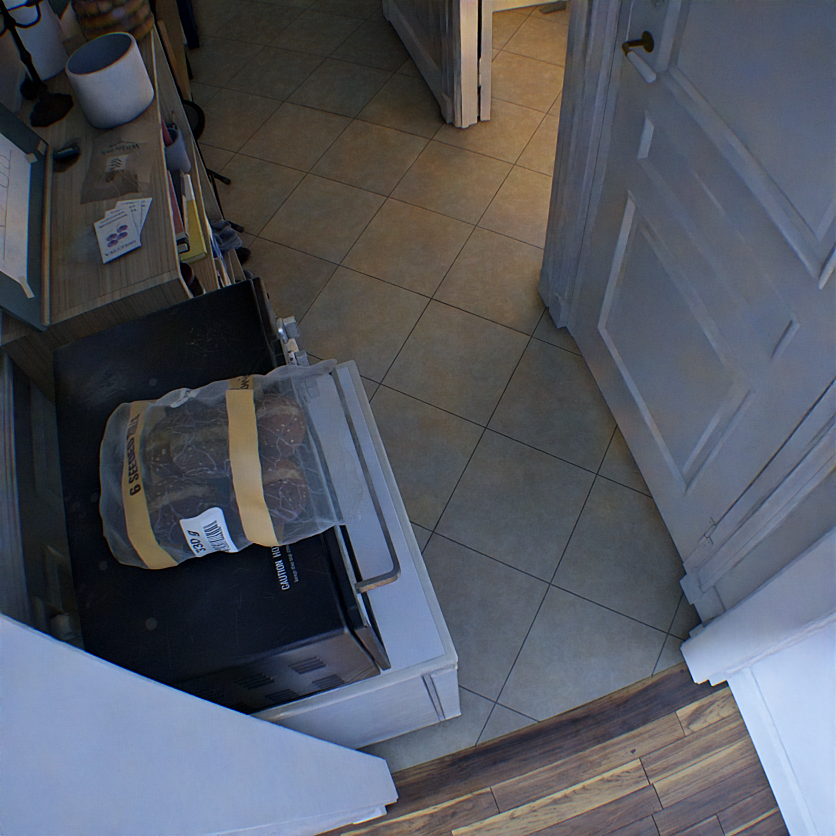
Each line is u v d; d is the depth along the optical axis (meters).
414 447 2.036
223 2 3.179
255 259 2.362
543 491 1.968
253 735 0.603
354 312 2.248
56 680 0.293
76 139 1.126
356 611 0.689
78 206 1.045
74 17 1.938
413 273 2.312
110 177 1.052
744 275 1.206
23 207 0.976
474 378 2.131
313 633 0.668
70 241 1.011
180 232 1.408
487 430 2.054
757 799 1.569
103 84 1.045
